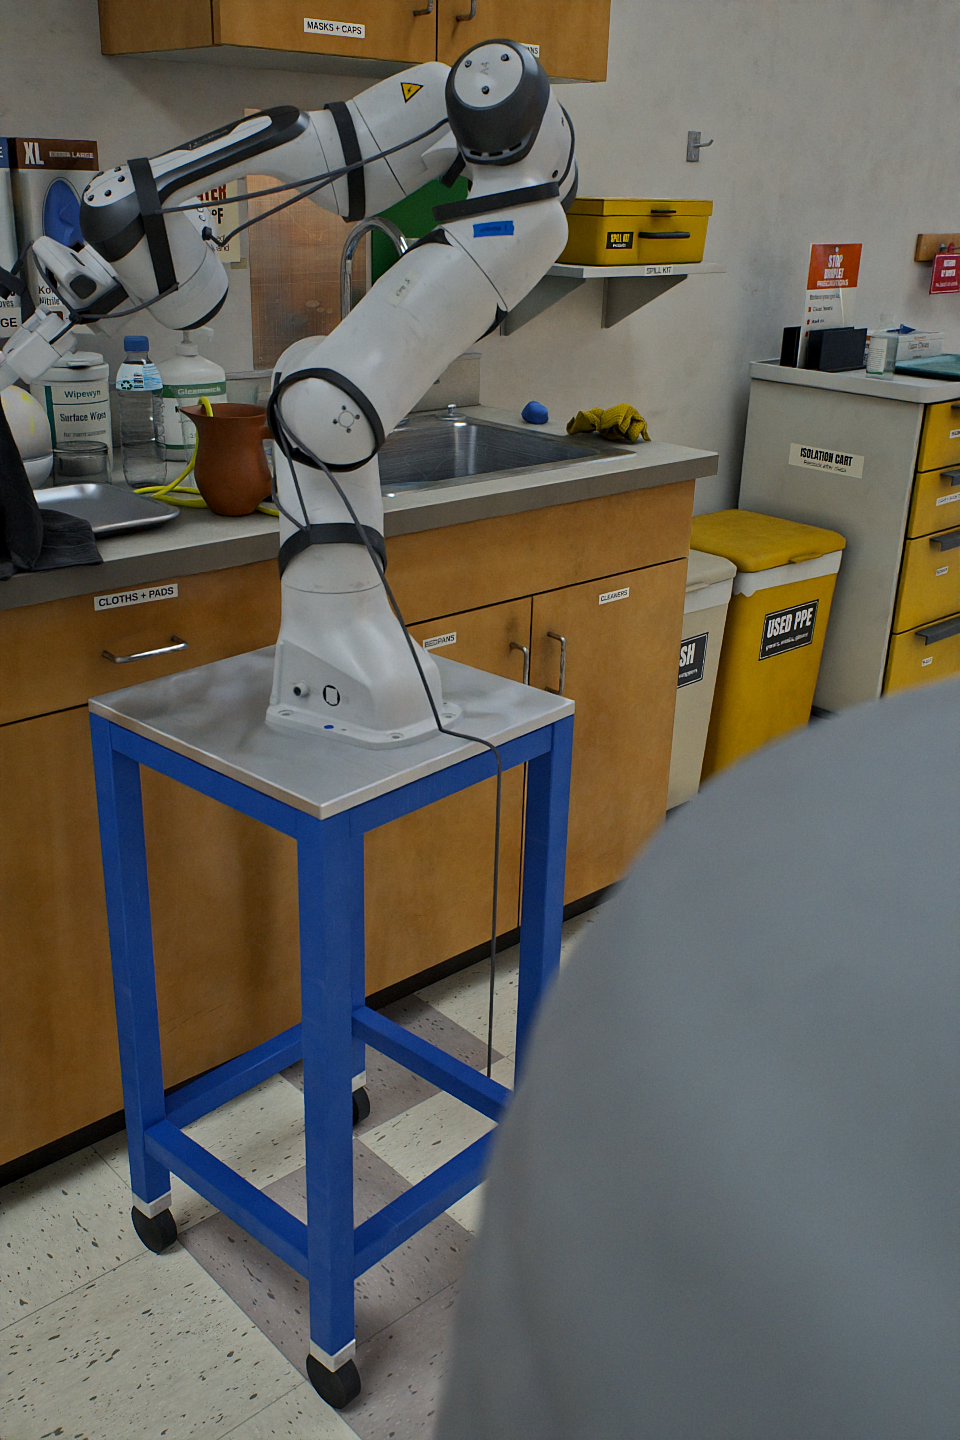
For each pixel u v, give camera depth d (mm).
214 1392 1566
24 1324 1650
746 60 2953
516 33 2106
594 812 2408
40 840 1657
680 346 3088
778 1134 202
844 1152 195
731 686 2960
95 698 1482
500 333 2703
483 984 2369
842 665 3192
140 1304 1684
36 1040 1742
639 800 2491
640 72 2752
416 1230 1569
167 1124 1688
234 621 1755
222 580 1724
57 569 1529
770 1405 178
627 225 2490
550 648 2194
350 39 1913
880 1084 203
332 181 1360
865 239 3449
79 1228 1801
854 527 3079
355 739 1377
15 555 1505
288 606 1422
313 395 1253
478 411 2626
